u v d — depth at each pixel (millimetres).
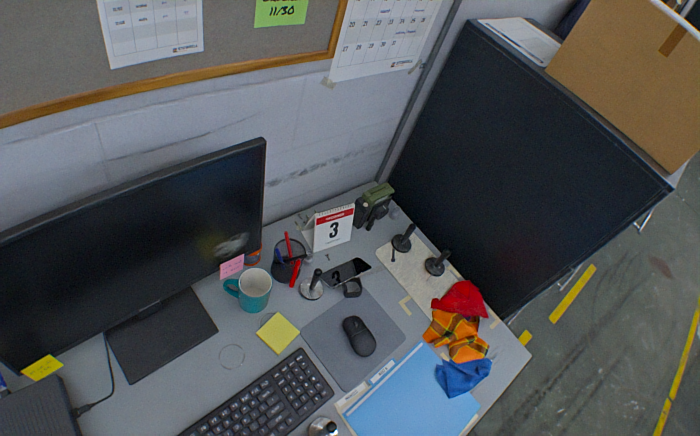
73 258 502
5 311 464
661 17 625
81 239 492
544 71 851
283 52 650
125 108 544
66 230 464
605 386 1937
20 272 448
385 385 869
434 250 1187
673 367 2164
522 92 884
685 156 695
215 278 925
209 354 812
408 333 982
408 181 1310
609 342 2142
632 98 732
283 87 730
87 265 530
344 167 1134
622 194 787
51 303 522
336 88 835
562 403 1805
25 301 482
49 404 618
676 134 693
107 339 754
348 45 752
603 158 793
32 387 623
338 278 990
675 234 3174
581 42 762
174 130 638
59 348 597
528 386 1816
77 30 407
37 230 431
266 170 897
